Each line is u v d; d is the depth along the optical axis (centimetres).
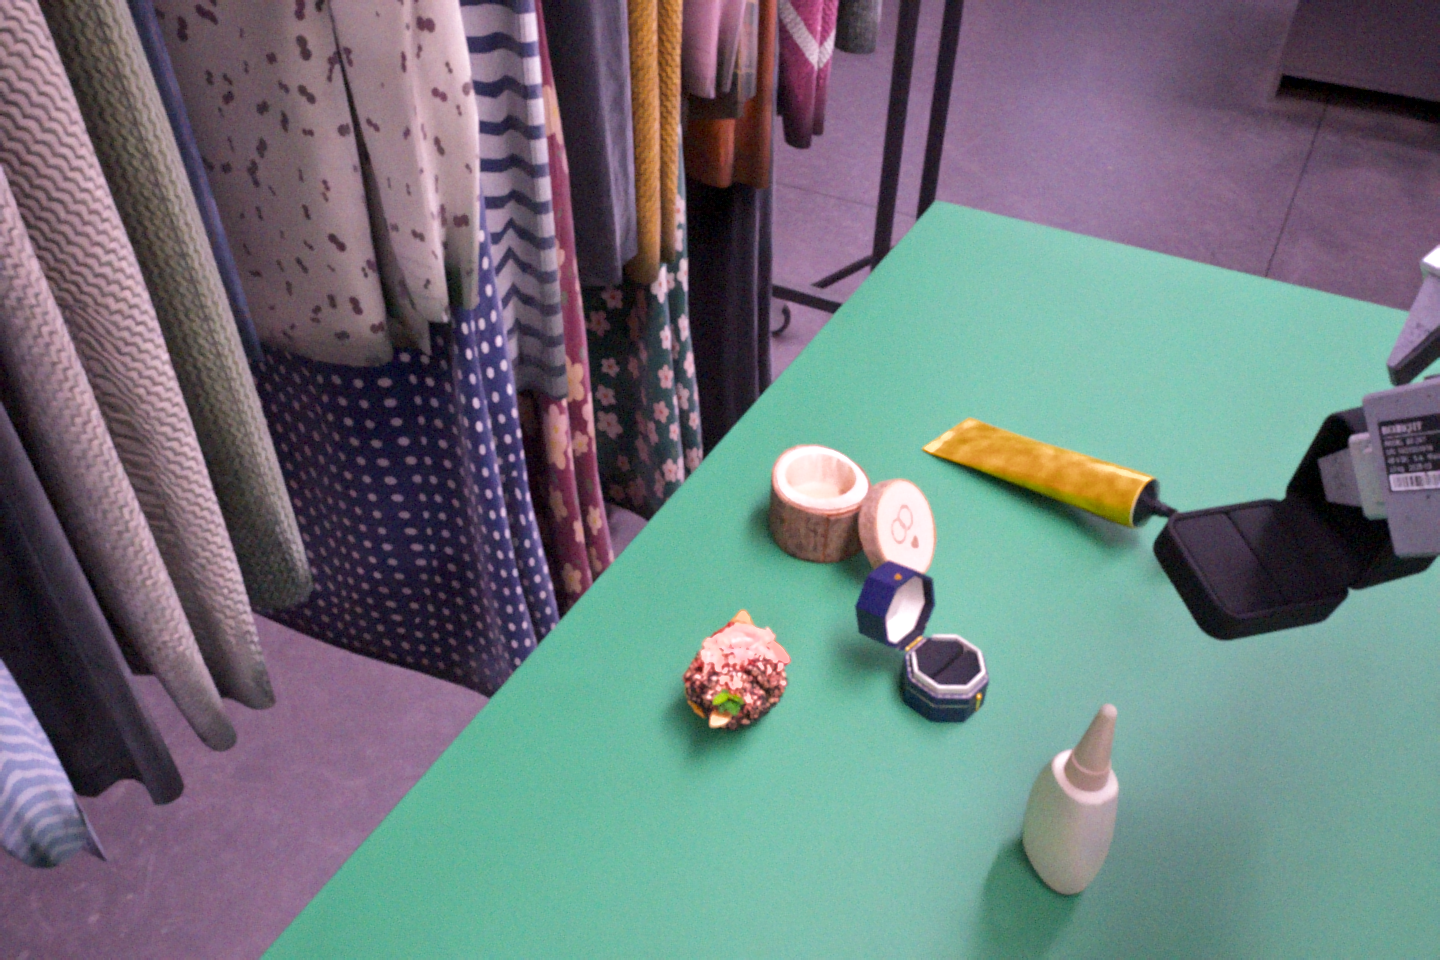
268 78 57.6
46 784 46.1
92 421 42.4
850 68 335.7
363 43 53.1
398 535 88.3
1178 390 85.9
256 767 145.6
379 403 78.5
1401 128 304.7
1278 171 283.6
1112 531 73.7
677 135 77.8
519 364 76.4
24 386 41.7
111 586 48.7
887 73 332.9
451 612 93.9
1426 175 282.4
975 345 90.4
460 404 73.0
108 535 46.0
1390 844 56.3
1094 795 50.0
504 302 72.9
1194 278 98.8
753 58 87.5
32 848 47.4
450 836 56.2
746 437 81.1
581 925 52.7
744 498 76.0
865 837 56.4
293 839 137.7
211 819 139.7
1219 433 81.8
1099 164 286.0
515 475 77.5
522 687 63.5
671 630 66.8
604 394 105.1
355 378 77.1
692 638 66.4
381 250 65.4
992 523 74.2
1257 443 81.0
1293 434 81.8
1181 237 256.7
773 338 223.5
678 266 91.0
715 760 59.8
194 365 47.6
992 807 57.7
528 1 60.8
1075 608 68.4
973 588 69.7
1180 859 55.5
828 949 51.9
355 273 64.2
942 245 103.1
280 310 69.2
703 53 81.3
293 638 162.5
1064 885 53.1
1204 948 52.1
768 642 61.0
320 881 133.4
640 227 79.0
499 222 69.8
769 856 55.5
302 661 159.2
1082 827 50.3
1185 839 56.4
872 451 80.0
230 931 128.6
